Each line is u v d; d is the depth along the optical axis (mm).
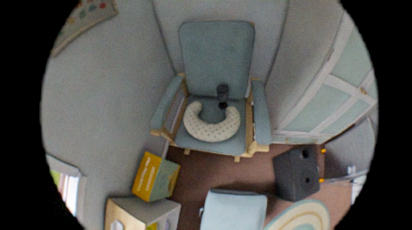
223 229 440
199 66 708
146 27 590
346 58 179
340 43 154
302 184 545
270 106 919
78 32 150
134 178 634
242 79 724
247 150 767
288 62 578
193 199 859
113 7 262
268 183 872
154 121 630
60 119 161
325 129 640
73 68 198
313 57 324
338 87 297
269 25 592
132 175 618
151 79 811
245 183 911
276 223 594
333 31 156
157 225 459
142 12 489
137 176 620
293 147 1036
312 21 252
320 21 202
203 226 480
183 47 639
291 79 557
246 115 937
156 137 965
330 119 505
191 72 755
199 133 655
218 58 644
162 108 670
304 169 608
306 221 485
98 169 346
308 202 620
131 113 637
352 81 227
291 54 526
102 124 408
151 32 662
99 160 365
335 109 424
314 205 567
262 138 522
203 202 838
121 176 510
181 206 816
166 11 610
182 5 570
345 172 375
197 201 846
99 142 382
